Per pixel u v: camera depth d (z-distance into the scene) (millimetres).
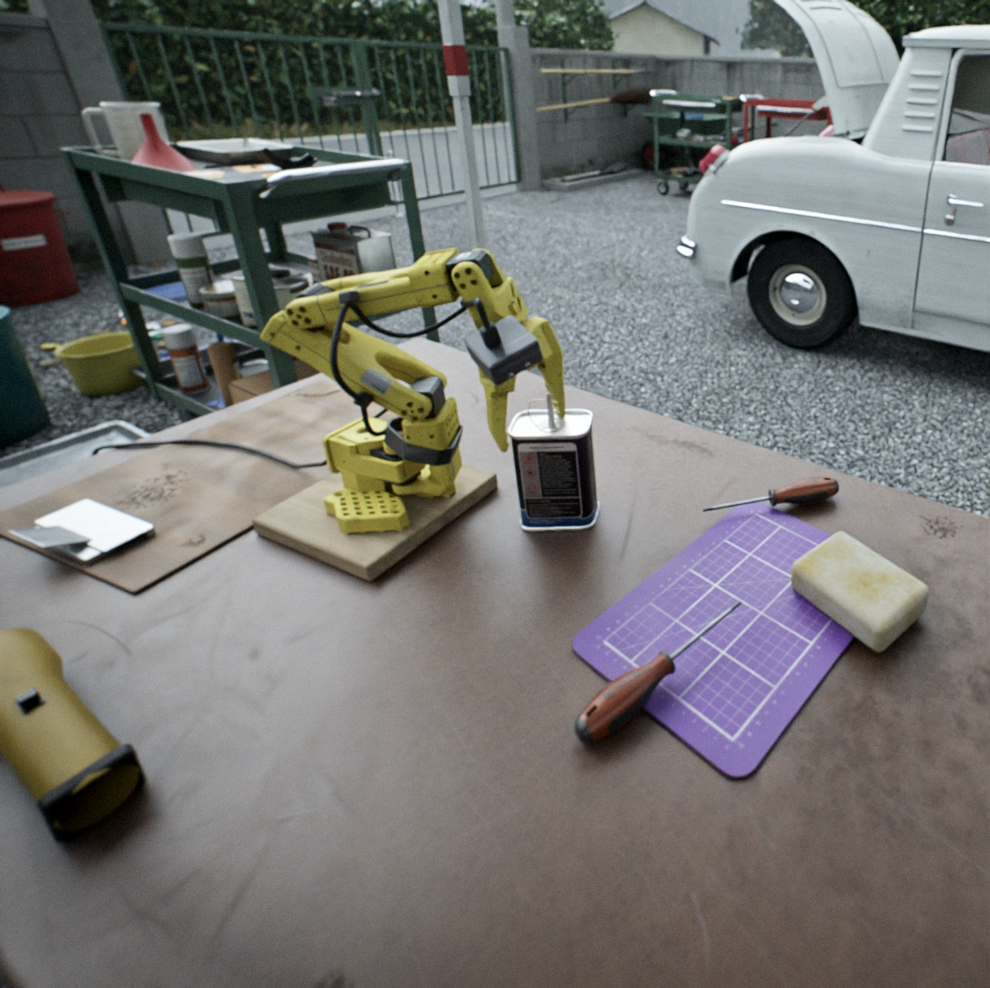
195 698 457
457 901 353
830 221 2444
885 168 2295
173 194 1575
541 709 455
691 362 2629
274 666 481
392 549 573
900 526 652
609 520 646
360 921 345
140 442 735
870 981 328
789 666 491
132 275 3368
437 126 10821
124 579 551
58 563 573
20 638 454
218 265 2008
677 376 2515
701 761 425
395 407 559
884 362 2692
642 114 6671
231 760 419
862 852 379
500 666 486
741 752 428
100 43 3248
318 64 9804
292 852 373
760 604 548
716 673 484
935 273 2316
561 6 18352
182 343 1883
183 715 446
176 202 1581
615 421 824
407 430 574
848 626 516
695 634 516
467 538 614
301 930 342
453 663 487
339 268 1706
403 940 338
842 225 2427
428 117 11420
